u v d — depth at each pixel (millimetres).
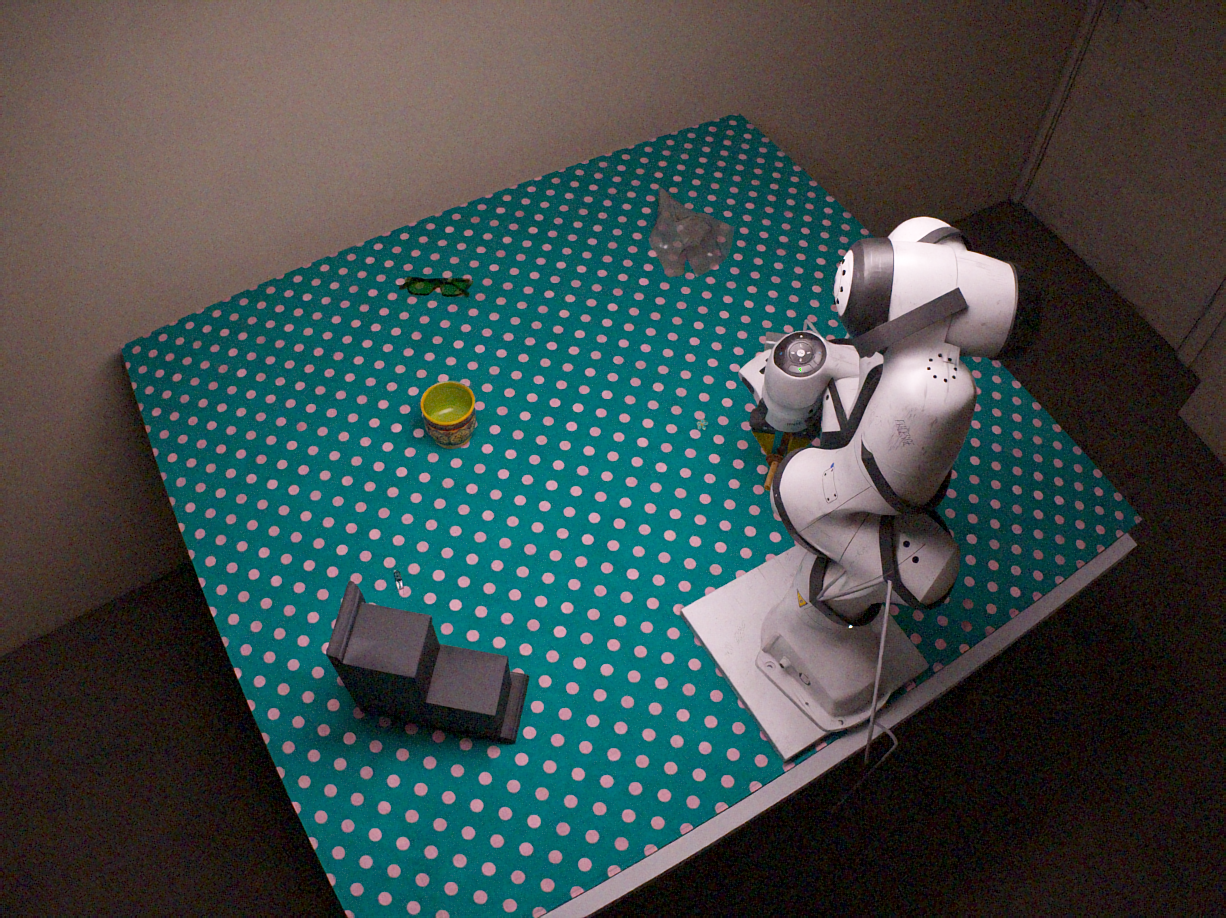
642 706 1389
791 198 2019
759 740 1366
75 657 2296
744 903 2061
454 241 1902
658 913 2044
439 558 1509
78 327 1716
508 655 1425
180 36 1396
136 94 1429
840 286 931
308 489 1568
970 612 1491
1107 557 1559
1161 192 2825
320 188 1824
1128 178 2925
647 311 1814
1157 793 2204
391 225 2006
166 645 2337
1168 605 2515
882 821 2174
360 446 1620
